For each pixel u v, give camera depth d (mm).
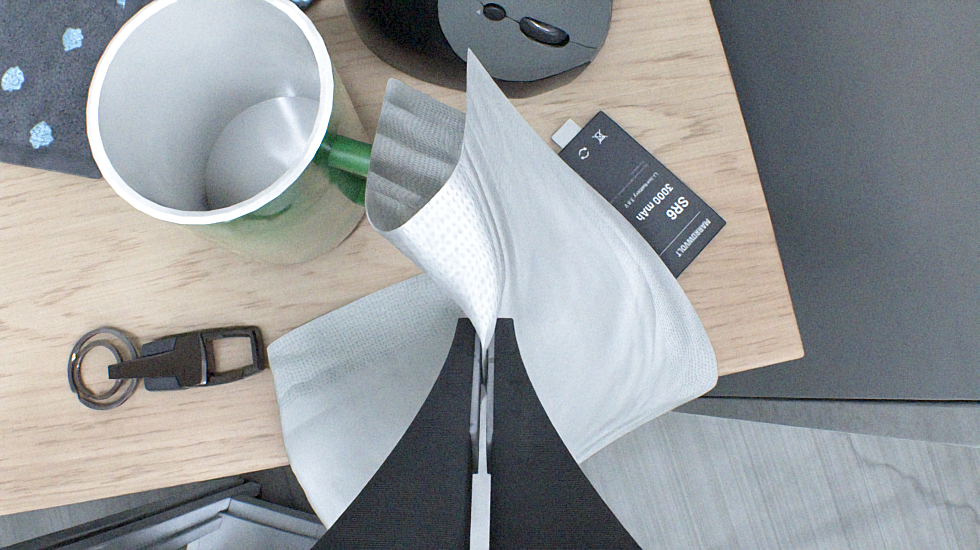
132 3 335
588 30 296
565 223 232
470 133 168
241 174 325
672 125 330
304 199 250
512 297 172
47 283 326
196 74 285
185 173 304
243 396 317
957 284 278
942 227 280
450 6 289
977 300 267
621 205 321
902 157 298
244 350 320
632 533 1017
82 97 334
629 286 259
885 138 308
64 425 317
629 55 335
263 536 882
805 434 1030
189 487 1038
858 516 1013
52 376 320
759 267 321
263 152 326
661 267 291
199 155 317
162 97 276
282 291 323
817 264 401
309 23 238
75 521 1034
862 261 351
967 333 277
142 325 323
